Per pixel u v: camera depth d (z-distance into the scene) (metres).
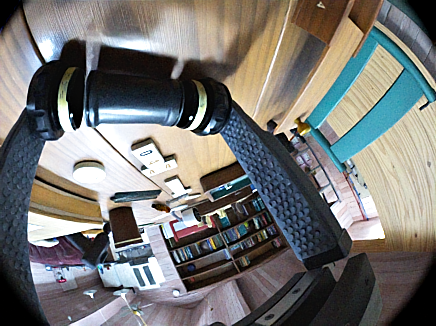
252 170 0.086
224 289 3.424
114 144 0.125
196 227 1.166
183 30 0.068
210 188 0.308
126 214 0.287
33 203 0.070
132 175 0.191
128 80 0.060
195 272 1.983
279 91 0.161
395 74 0.274
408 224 0.294
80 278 2.537
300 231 0.059
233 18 0.069
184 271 2.096
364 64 0.161
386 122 0.168
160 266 2.113
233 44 0.088
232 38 0.084
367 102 0.565
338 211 2.103
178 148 0.183
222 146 0.230
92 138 0.104
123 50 0.062
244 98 0.149
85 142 0.102
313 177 2.413
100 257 0.247
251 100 0.157
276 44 0.098
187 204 0.541
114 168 0.157
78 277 2.480
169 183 0.254
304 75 0.148
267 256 2.061
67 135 0.085
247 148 0.088
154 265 4.172
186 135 0.166
